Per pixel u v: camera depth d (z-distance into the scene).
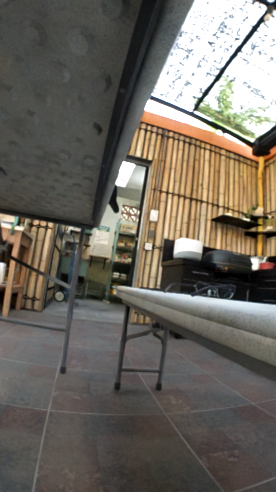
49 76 0.276
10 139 0.456
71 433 0.529
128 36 0.218
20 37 0.213
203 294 2.168
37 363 0.991
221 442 0.557
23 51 0.236
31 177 0.661
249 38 1.810
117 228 5.146
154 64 0.231
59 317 2.317
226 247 3.111
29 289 2.330
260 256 2.984
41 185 0.720
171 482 0.388
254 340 0.188
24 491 0.289
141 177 4.466
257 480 0.384
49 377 0.871
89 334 1.815
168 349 1.688
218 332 0.244
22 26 0.196
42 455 0.411
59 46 0.233
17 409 0.576
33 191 0.782
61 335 1.614
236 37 1.915
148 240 2.801
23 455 0.391
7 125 0.404
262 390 0.968
